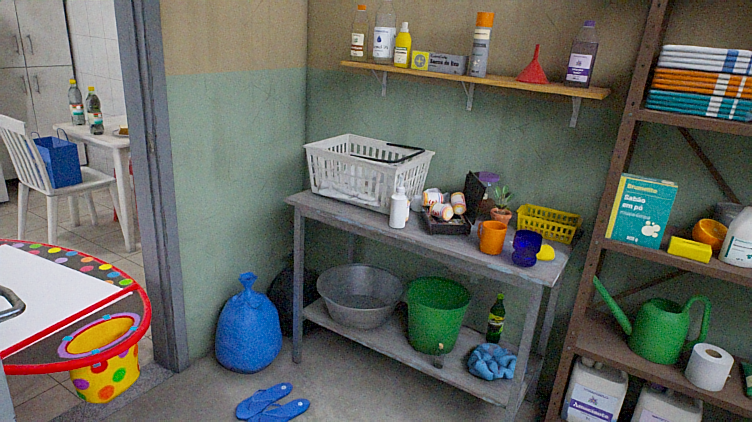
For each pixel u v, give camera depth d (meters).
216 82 1.918
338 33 2.196
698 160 1.603
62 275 1.952
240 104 2.051
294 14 2.187
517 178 1.942
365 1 2.082
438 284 2.087
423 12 1.960
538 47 1.667
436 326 1.894
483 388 1.809
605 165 1.757
